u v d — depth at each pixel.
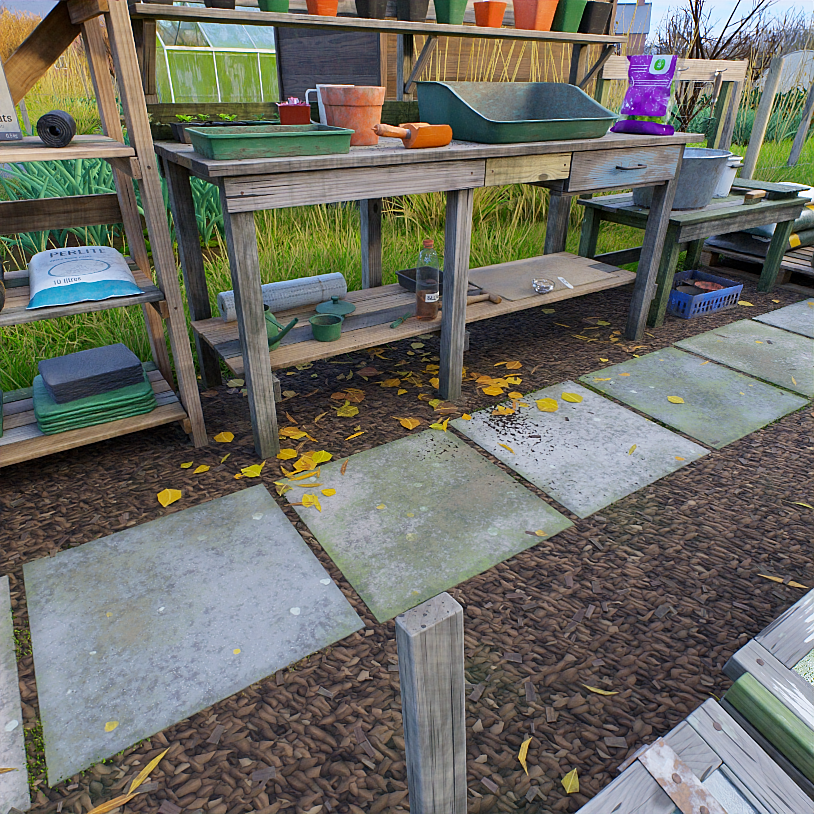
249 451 1.802
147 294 1.568
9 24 34.598
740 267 3.668
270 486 1.655
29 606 1.269
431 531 1.494
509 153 1.756
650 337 2.649
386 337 1.923
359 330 1.973
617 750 1.014
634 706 1.086
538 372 2.319
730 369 2.364
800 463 1.785
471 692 1.107
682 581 1.358
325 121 1.937
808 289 3.240
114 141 1.529
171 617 1.248
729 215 2.656
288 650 1.179
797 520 1.552
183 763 0.986
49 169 3.819
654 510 1.582
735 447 1.859
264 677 1.127
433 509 1.570
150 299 1.566
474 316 2.103
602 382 2.242
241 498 1.602
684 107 9.089
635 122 2.159
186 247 1.921
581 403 2.095
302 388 2.177
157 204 1.476
